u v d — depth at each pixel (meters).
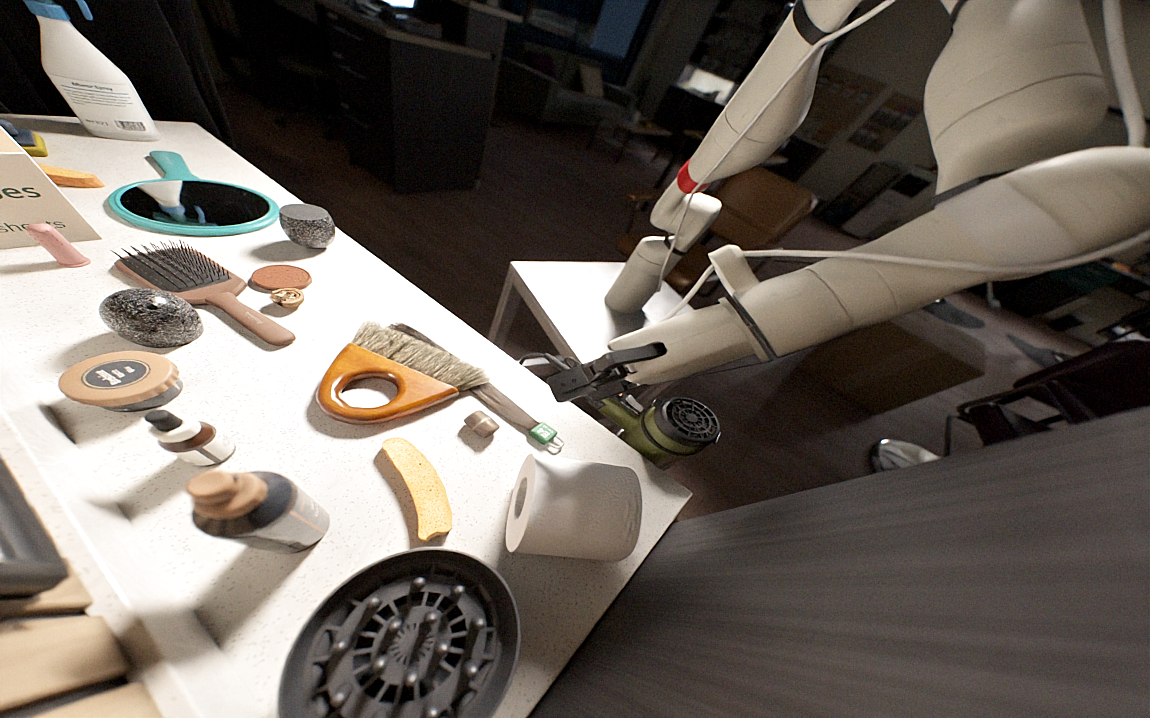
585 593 0.332
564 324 0.764
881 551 0.174
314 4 1.777
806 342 0.262
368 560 0.304
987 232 0.205
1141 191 0.175
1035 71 0.209
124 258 0.418
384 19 1.690
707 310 0.270
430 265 1.841
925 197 4.574
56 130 0.595
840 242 4.525
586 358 0.707
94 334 0.375
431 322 0.522
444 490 0.346
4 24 0.592
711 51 4.864
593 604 0.327
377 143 2.053
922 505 0.181
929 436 2.001
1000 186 0.204
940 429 2.084
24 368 0.335
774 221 1.679
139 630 0.201
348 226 1.882
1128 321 3.245
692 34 5.027
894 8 3.919
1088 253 0.207
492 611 0.262
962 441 2.058
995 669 0.108
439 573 0.275
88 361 0.319
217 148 0.692
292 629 0.263
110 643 0.190
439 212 2.252
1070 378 1.361
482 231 2.233
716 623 0.212
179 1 0.656
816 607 0.173
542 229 2.481
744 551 0.257
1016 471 0.160
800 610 0.178
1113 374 1.306
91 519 0.240
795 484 1.479
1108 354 1.279
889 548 0.172
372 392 0.416
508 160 3.272
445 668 0.233
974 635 0.119
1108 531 0.118
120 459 0.306
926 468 0.201
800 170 4.826
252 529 0.199
